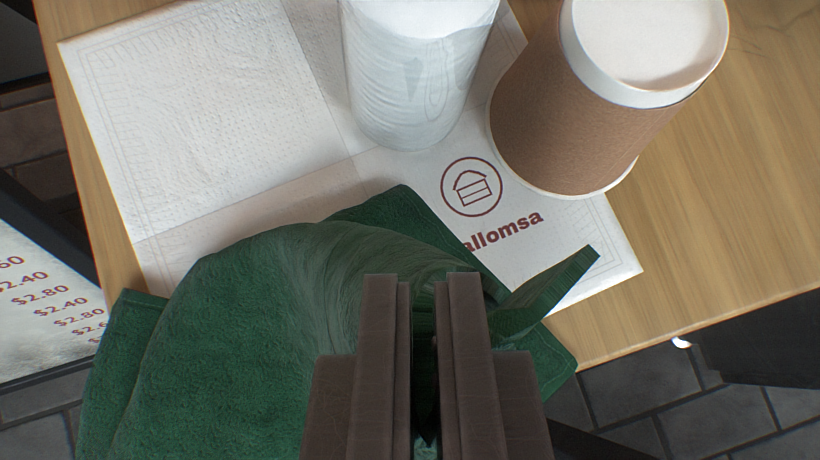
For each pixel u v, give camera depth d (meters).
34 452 0.995
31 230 0.553
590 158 0.292
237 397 0.286
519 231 0.335
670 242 0.341
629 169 0.343
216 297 0.287
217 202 0.326
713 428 1.081
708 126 0.356
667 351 1.100
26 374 0.845
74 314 0.738
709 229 0.344
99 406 0.297
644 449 1.066
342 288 0.168
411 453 0.080
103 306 0.744
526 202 0.338
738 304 0.337
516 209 0.337
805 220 0.349
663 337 0.331
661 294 0.335
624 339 0.329
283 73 0.342
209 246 0.321
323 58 0.346
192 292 0.289
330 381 0.088
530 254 0.333
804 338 0.729
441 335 0.086
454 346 0.082
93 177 0.325
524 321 0.118
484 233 0.333
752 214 0.347
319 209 0.329
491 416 0.073
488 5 0.222
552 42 0.254
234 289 0.286
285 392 0.286
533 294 0.127
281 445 0.286
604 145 0.278
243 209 0.326
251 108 0.337
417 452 0.124
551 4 0.364
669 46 0.246
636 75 0.243
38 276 0.639
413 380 0.100
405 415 0.075
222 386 0.287
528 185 0.337
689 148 0.352
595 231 0.338
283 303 0.280
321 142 0.336
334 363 0.091
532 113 0.289
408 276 0.129
